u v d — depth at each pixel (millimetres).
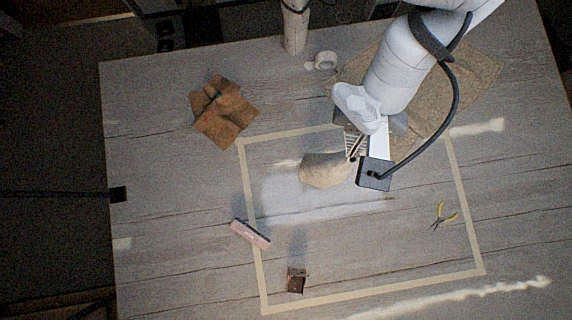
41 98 1924
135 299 900
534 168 970
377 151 331
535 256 927
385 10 1881
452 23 242
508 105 1003
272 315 896
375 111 331
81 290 1642
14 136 1884
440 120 989
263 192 953
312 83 1011
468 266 922
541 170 969
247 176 960
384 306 902
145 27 2006
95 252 1778
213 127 972
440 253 927
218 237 930
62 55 1971
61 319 1320
